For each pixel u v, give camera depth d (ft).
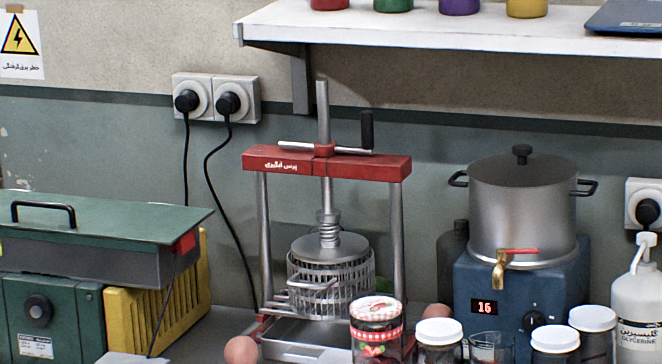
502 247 7.597
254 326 8.940
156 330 7.840
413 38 7.400
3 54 9.414
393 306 7.596
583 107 8.033
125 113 9.208
